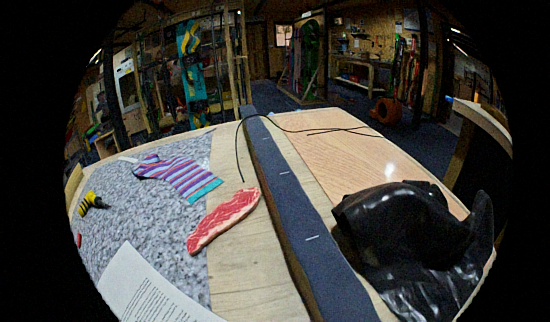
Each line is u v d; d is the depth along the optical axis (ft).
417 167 1.086
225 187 1.035
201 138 1.582
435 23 6.051
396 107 7.796
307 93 11.603
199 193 0.981
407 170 1.066
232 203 0.885
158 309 0.439
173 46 8.911
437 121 9.362
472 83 8.904
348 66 17.095
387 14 9.628
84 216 0.739
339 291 0.370
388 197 0.539
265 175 0.752
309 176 1.085
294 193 0.660
